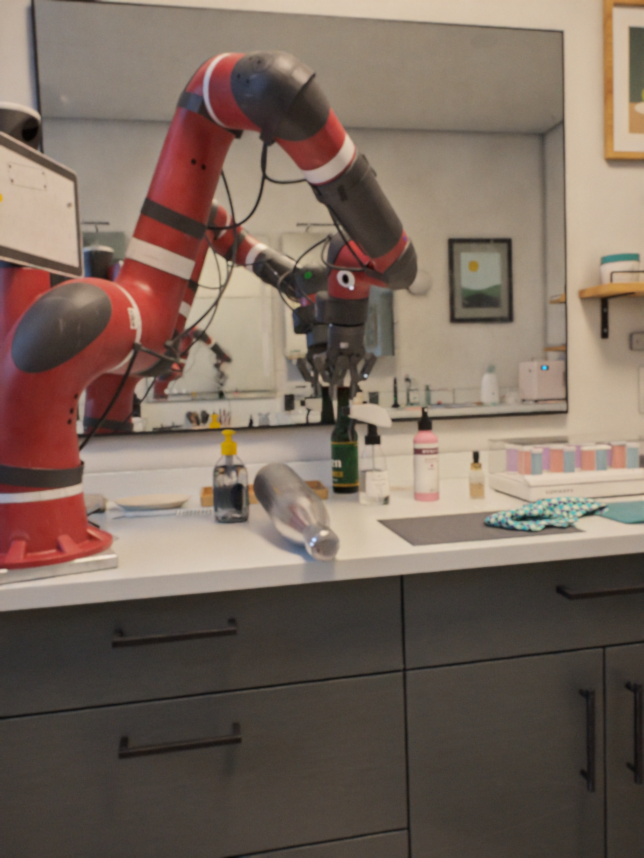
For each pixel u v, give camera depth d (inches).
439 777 41.14
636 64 66.99
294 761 39.37
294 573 37.70
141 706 37.54
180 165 42.43
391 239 46.63
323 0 61.29
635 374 69.36
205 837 38.66
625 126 67.16
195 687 38.04
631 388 69.37
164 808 38.12
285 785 39.36
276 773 39.21
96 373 38.35
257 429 62.50
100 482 59.58
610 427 69.19
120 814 37.68
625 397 69.30
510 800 42.12
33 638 36.26
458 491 58.34
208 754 38.40
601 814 43.39
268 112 38.15
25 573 35.84
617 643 42.88
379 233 45.79
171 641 36.07
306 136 39.30
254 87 37.68
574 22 65.87
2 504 36.75
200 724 38.22
